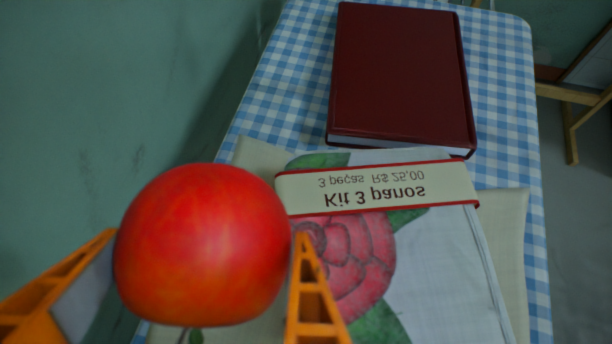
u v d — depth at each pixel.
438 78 0.395
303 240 0.117
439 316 0.253
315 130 0.387
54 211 0.270
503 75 0.433
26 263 0.256
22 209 0.242
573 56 1.499
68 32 0.245
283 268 0.117
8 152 0.222
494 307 0.261
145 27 0.324
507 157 0.376
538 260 0.323
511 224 0.338
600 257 1.219
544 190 1.340
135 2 0.303
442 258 0.273
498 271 0.316
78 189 0.290
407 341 0.246
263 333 0.288
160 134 0.393
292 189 0.298
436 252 0.275
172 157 0.432
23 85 0.222
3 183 0.224
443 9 0.492
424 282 0.263
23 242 0.250
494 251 0.325
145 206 0.106
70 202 0.284
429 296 0.259
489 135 0.389
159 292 0.098
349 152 0.325
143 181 0.382
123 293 0.103
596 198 1.329
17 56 0.213
